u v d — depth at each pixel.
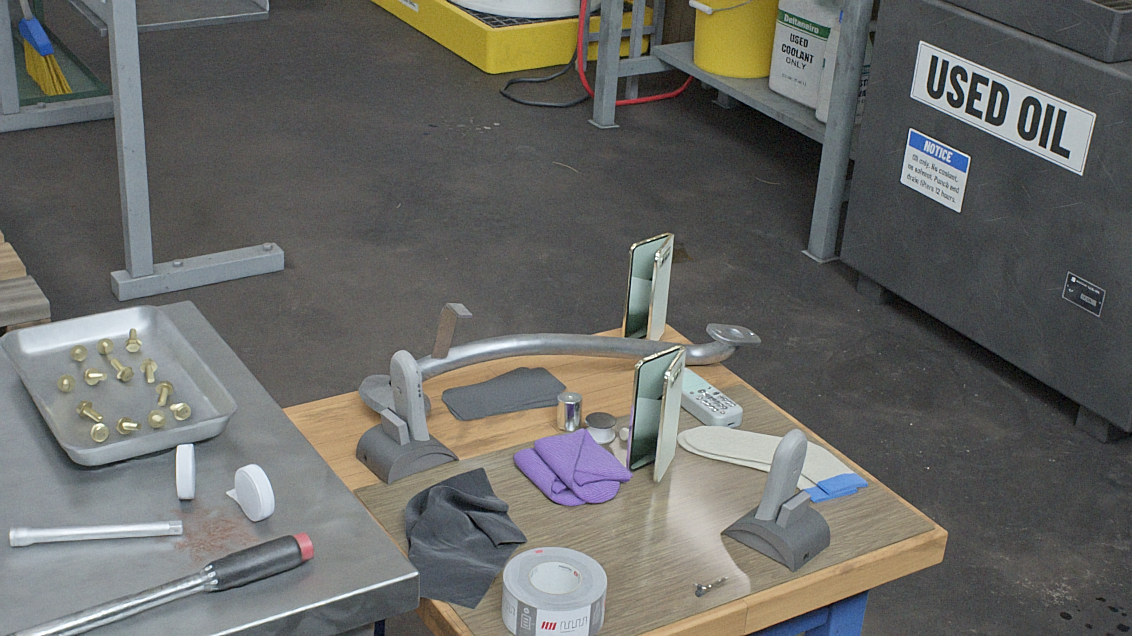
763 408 2.064
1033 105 3.209
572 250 3.940
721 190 4.351
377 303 3.616
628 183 4.355
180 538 1.435
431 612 1.674
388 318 3.554
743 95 4.422
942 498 3.034
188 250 3.803
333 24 5.482
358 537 1.454
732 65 4.528
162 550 1.418
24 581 1.366
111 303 3.536
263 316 3.525
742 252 3.993
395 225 4.008
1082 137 3.117
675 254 3.956
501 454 1.924
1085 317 3.203
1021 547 2.903
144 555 1.410
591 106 4.896
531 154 4.504
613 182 4.355
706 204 4.256
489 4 5.188
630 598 1.686
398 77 5.027
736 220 4.172
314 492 1.515
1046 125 3.190
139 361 1.693
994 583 2.798
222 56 5.103
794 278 3.875
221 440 1.587
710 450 1.943
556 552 1.669
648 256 2.158
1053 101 3.162
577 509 1.829
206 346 1.757
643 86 5.097
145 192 3.467
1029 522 2.979
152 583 1.375
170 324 1.713
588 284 3.773
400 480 1.860
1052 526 2.971
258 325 3.486
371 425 1.970
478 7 5.205
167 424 1.584
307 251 3.840
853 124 3.822
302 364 3.343
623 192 4.295
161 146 4.384
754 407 2.064
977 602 2.745
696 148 4.628
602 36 4.626
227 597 1.364
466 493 1.830
